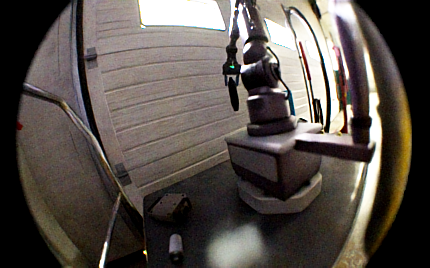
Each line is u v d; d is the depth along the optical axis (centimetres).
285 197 23.6
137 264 59.9
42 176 37.2
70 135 46.1
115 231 57.2
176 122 69.9
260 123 29.7
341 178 28.6
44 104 37.1
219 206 35.4
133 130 58.7
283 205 25.5
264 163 25.4
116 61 51.3
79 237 45.4
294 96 136.6
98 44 45.1
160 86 64.2
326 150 16.8
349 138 14.9
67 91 43.5
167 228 30.2
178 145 71.1
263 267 16.1
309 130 24.2
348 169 30.4
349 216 18.0
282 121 26.7
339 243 14.5
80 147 49.1
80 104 41.5
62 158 43.9
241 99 93.6
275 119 27.5
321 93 199.0
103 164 35.5
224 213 32.1
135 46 55.1
